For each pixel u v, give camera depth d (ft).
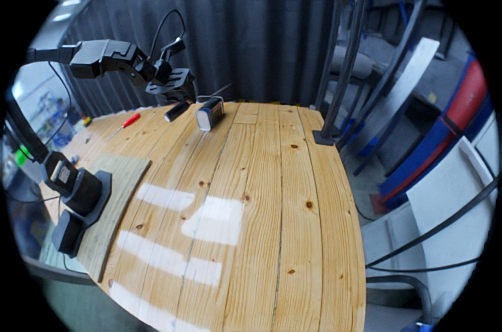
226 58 1.373
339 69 2.481
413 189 0.909
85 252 0.441
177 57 1.363
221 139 1.293
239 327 0.371
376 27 2.565
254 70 1.503
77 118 9.684
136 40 1.096
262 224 0.775
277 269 0.594
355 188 3.490
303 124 1.448
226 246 0.687
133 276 0.483
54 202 0.638
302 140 1.267
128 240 0.638
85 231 0.552
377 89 1.606
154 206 0.833
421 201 0.758
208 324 0.372
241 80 1.657
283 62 1.389
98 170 1.001
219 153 1.171
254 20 1.014
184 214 0.810
